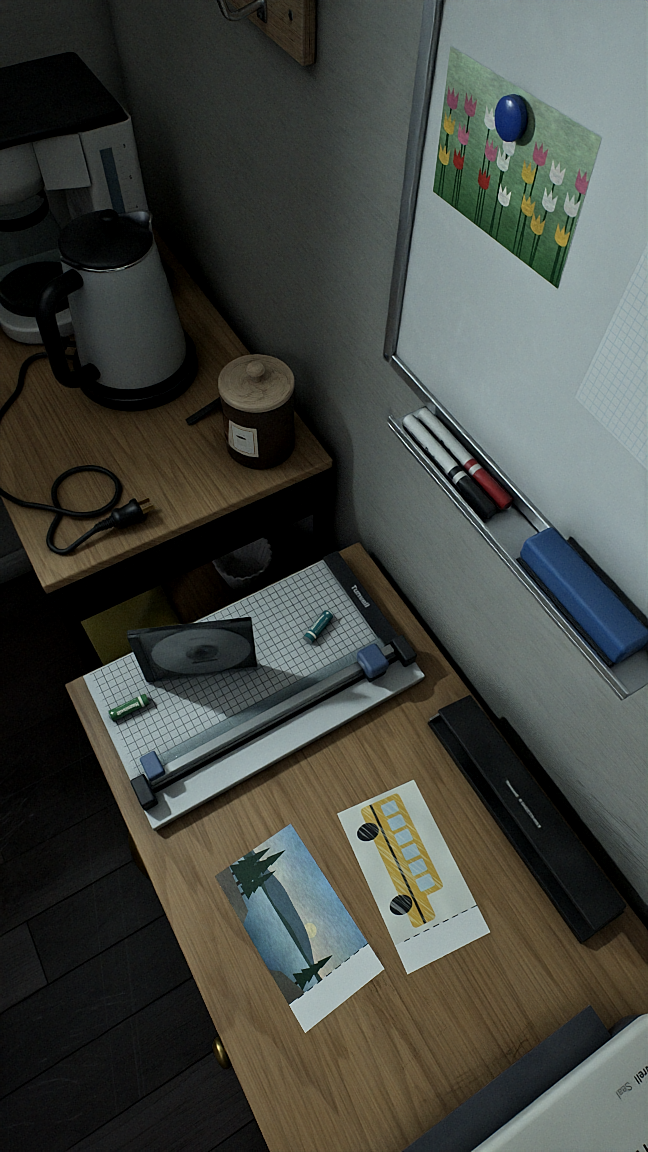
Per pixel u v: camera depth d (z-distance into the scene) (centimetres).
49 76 98.9
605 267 48.6
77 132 94.6
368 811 88.3
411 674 96.1
